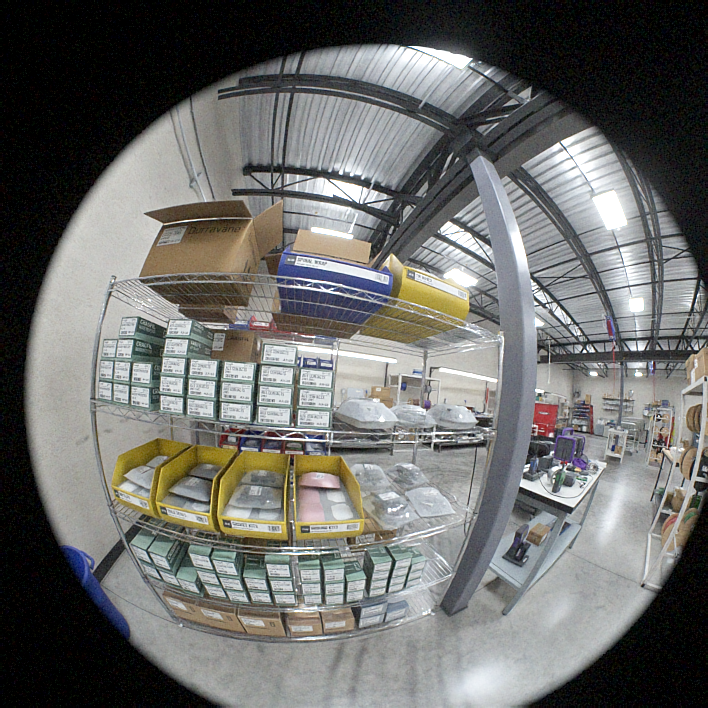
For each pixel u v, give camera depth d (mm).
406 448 4928
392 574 625
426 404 4855
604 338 4357
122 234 350
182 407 387
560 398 8803
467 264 3429
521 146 482
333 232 2356
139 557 267
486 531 746
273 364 467
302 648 459
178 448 652
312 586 519
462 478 3131
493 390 5987
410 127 939
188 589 334
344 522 544
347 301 611
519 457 731
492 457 739
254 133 789
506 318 790
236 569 422
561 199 1161
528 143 420
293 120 758
